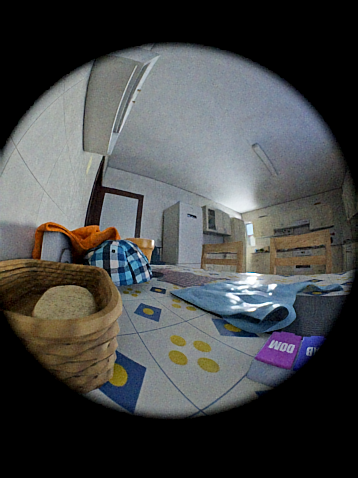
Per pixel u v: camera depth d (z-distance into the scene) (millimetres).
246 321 126
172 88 858
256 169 2135
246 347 79
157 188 2879
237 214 4715
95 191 2031
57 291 108
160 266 928
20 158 102
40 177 203
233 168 2257
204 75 655
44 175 221
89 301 110
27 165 133
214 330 122
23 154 106
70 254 295
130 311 171
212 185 3024
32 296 107
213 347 90
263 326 104
